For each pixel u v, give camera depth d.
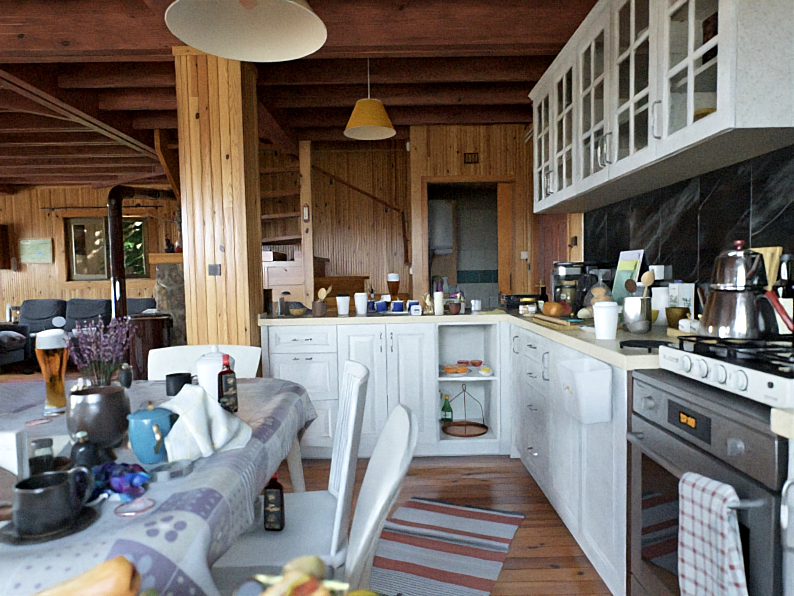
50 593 0.570
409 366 3.307
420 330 3.294
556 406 2.378
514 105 4.957
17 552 0.798
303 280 5.587
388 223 6.899
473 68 3.858
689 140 1.725
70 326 7.675
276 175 6.852
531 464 2.857
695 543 1.150
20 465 0.976
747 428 1.080
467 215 8.083
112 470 1.073
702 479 1.155
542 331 2.491
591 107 2.569
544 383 2.579
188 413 1.177
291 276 5.847
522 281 5.237
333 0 3.012
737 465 1.113
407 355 3.303
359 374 1.643
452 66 3.855
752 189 1.937
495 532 2.386
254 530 1.512
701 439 1.241
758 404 1.138
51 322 7.681
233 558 1.357
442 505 2.674
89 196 8.018
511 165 5.171
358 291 6.773
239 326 3.081
